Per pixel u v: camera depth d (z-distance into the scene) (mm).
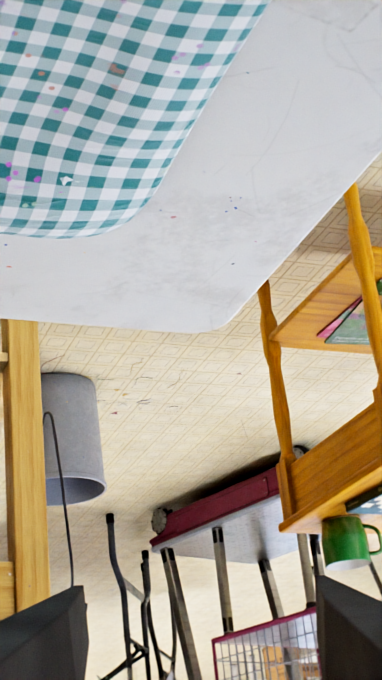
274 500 3481
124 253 815
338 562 2137
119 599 5244
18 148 657
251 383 2993
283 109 676
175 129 658
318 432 3399
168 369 2855
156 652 4601
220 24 585
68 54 596
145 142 661
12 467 1982
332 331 2296
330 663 149
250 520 3658
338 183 757
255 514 3599
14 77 609
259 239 816
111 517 3949
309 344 2357
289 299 2559
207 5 567
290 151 717
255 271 860
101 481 2739
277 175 741
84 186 682
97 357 2746
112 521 3945
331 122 693
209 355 2800
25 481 1977
